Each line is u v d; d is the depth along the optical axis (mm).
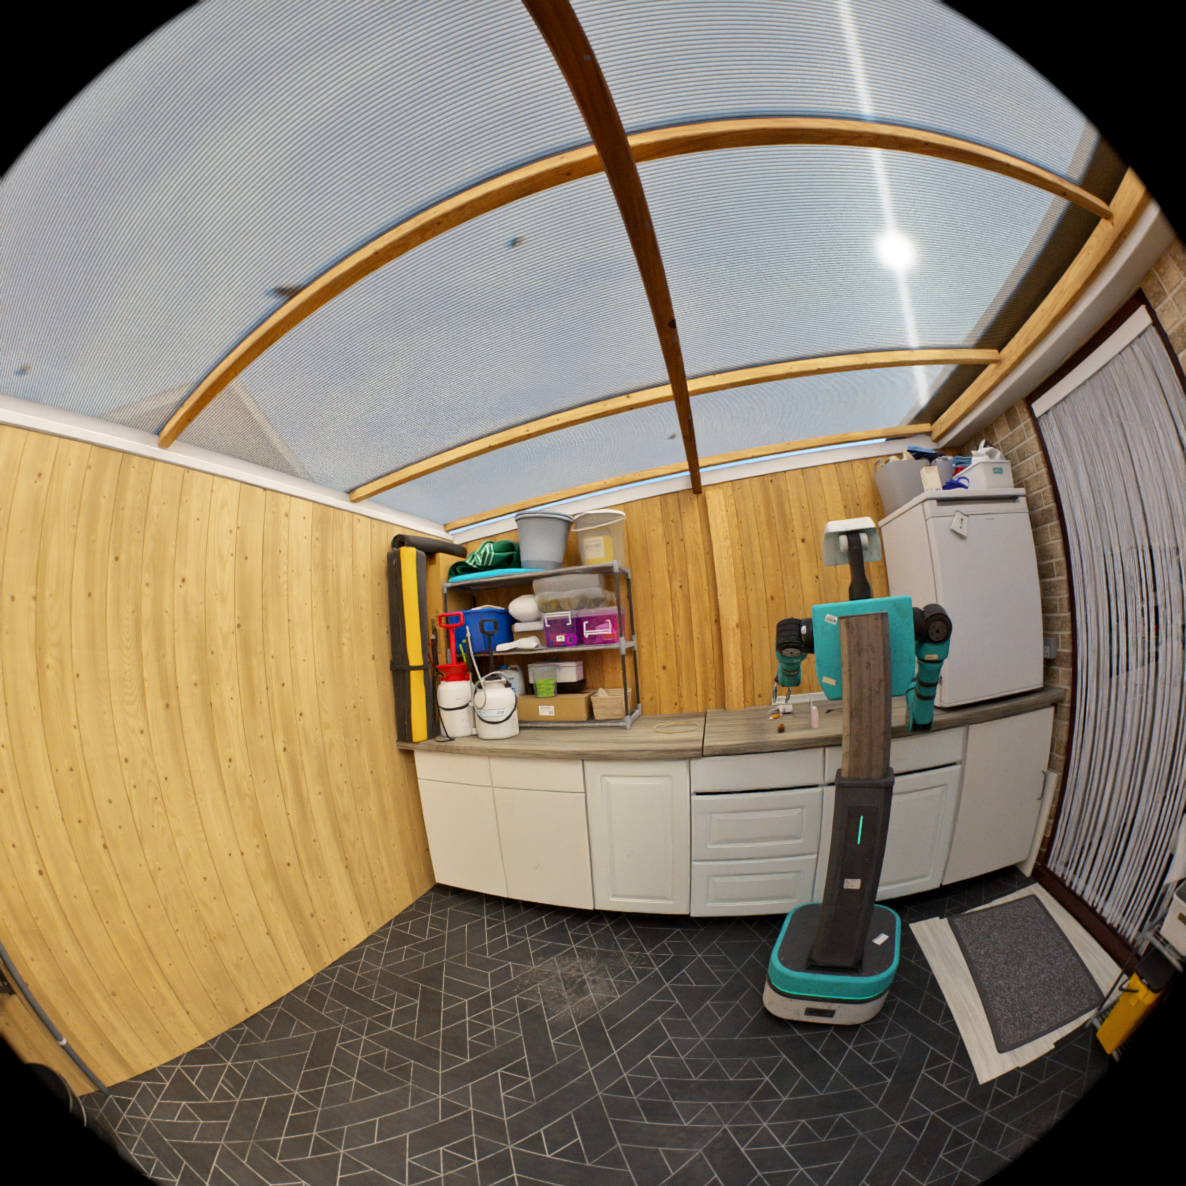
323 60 171
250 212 421
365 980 1182
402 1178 303
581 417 1507
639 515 2307
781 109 341
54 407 521
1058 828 869
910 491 1602
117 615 798
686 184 573
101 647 737
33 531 512
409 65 241
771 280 864
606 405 1477
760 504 2102
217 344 724
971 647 1228
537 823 1745
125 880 618
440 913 1754
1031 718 1072
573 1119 598
